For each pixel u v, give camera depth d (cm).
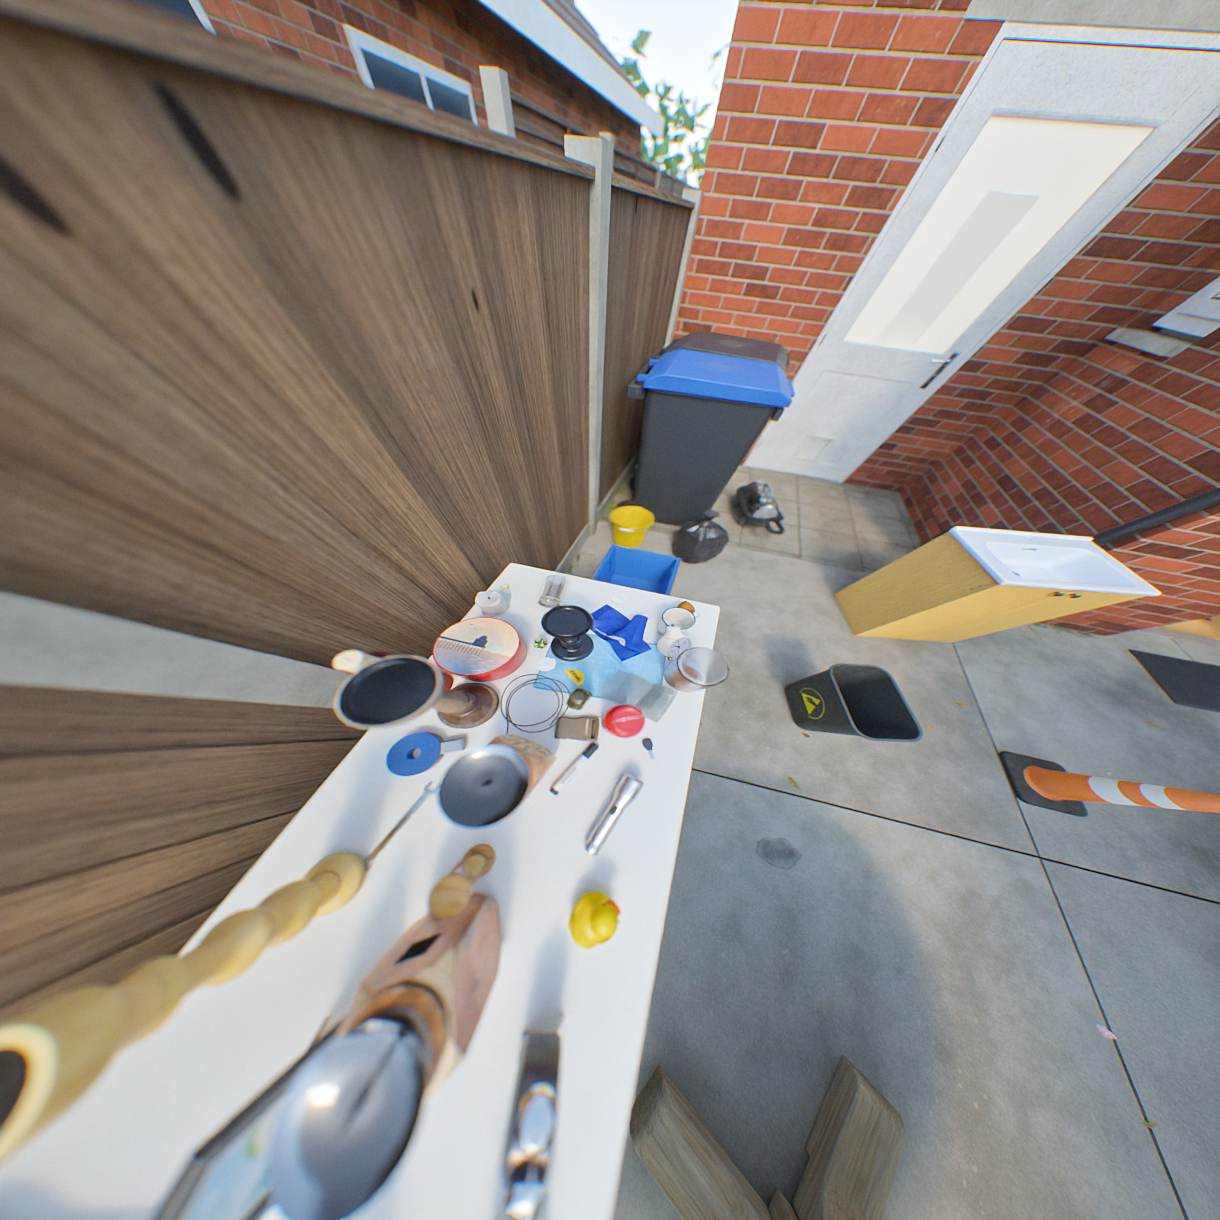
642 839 53.1
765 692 145.0
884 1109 73.6
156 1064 36.6
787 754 128.3
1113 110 114.0
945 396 202.7
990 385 192.5
